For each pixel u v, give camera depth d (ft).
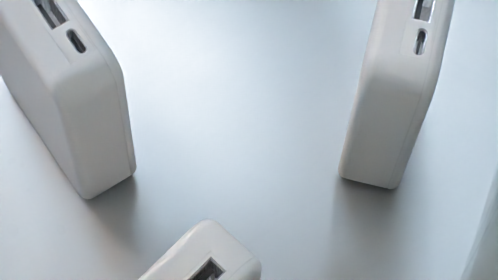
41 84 1.332
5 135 1.620
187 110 1.639
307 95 1.650
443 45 1.337
